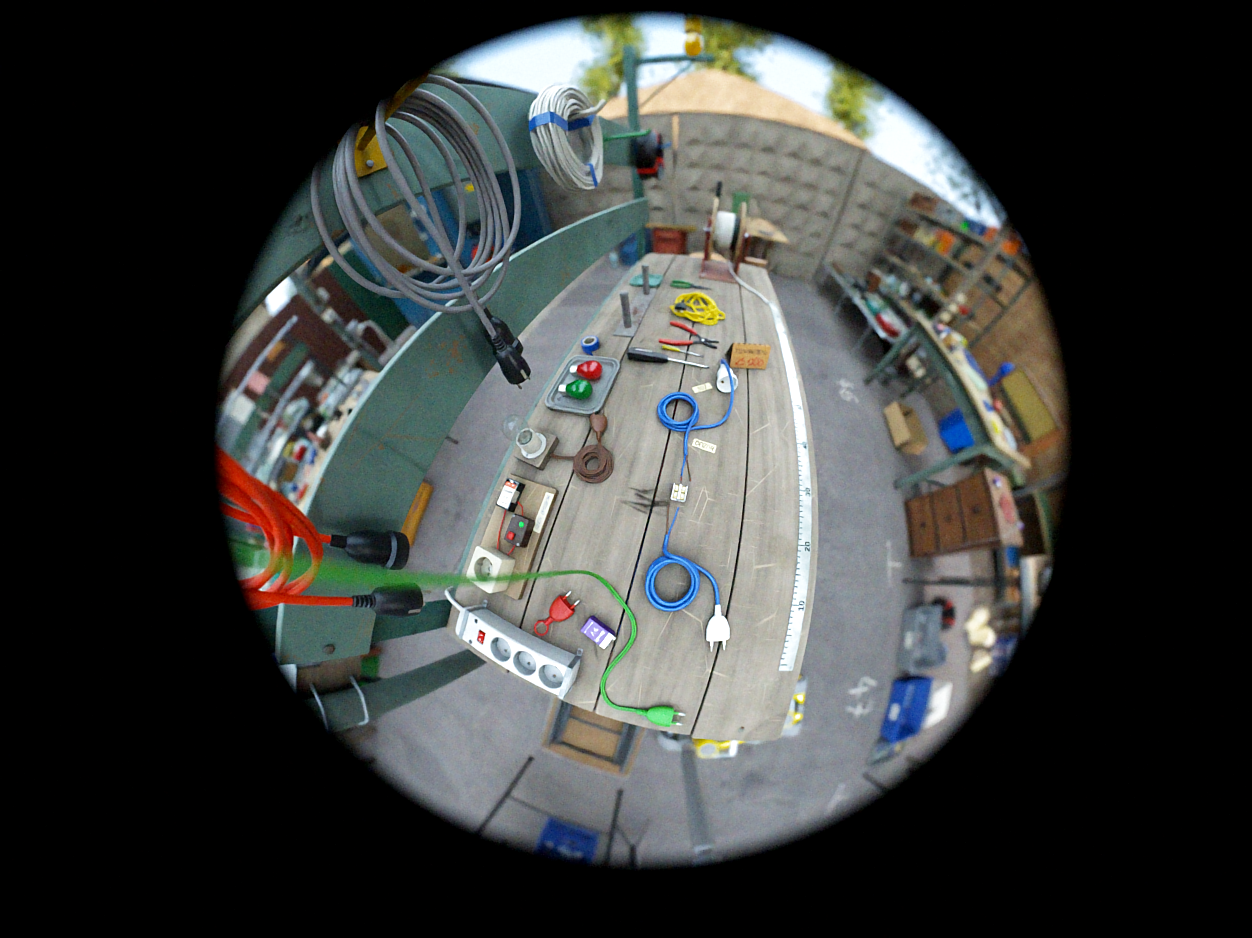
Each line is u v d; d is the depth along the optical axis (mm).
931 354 746
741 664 220
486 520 342
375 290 102
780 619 246
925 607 550
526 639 234
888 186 823
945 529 576
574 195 2103
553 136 132
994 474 376
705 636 247
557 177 199
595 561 310
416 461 200
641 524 335
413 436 192
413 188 83
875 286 1527
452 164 79
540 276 332
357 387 725
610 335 564
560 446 408
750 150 1225
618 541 323
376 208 65
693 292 674
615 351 529
